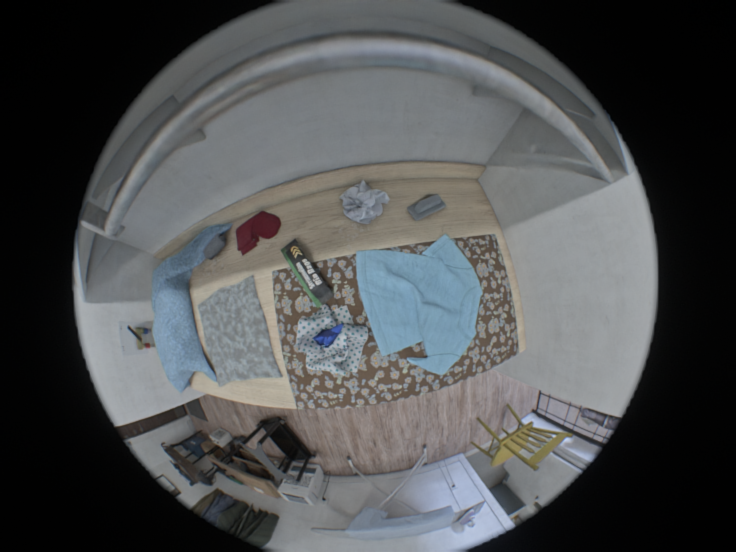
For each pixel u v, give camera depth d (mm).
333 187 468
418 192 469
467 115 239
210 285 433
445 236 437
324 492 680
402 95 207
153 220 261
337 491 734
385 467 997
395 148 366
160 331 285
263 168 335
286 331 403
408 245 436
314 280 374
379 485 807
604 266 104
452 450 1003
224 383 367
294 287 424
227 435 982
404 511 417
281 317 410
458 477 659
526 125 182
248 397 365
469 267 420
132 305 249
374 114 256
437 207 441
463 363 376
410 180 478
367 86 184
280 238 452
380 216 455
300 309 413
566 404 525
